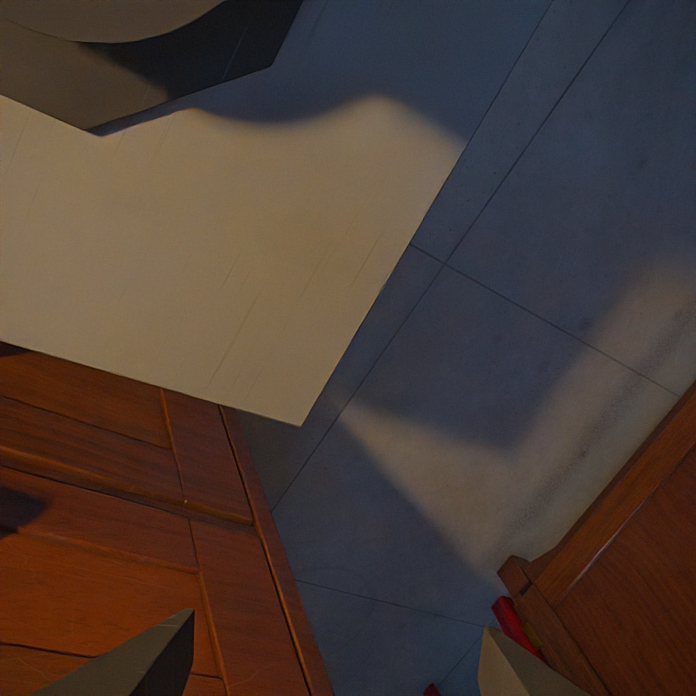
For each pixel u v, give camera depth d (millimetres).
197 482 557
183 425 613
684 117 1149
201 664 419
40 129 338
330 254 412
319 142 380
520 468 1408
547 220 1162
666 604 1222
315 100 370
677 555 1237
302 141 378
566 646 1326
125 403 599
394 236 419
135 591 437
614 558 1323
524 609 1421
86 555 438
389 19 362
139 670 110
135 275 384
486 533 1466
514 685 116
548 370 1312
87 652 383
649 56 1081
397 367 1208
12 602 382
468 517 1429
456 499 1395
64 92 326
